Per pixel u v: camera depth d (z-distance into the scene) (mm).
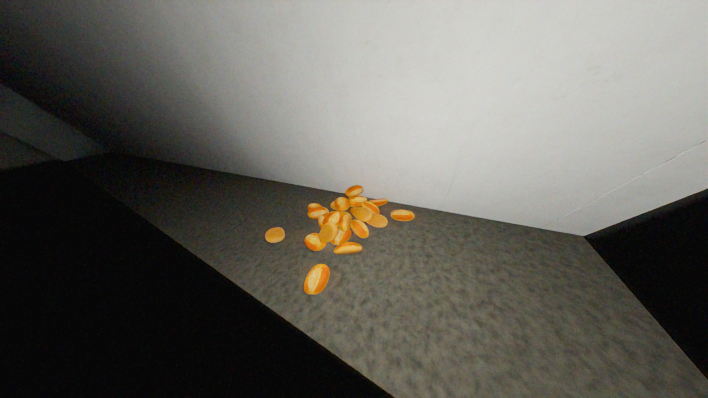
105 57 821
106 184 1574
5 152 3117
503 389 286
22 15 822
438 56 336
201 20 475
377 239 615
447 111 407
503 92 339
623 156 343
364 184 792
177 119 1048
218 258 615
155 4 493
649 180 357
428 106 416
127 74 864
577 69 280
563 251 496
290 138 740
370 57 383
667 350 305
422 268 496
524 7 254
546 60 285
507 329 354
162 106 990
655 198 378
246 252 626
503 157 440
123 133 1903
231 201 1002
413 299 424
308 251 599
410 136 500
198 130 1052
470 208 636
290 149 809
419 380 305
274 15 394
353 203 741
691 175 325
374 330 377
